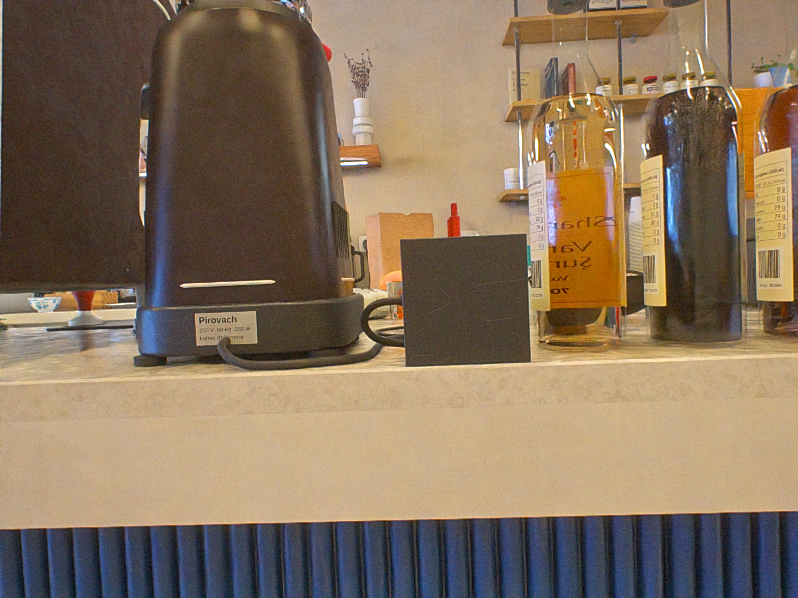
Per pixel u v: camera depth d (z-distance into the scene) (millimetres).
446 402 376
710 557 413
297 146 438
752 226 781
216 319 427
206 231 432
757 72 2539
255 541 438
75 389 388
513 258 374
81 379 389
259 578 431
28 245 485
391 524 426
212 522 387
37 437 390
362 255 2624
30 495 392
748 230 791
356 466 381
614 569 420
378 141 2769
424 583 424
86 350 592
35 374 423
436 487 379
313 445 382
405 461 379
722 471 370
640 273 579
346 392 379
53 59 529
